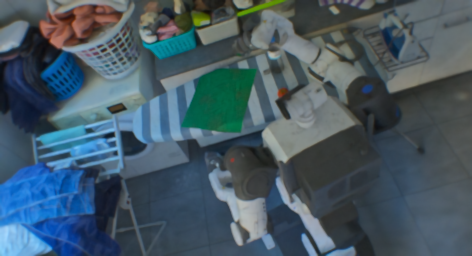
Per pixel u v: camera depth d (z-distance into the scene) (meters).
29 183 1.438
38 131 2.052
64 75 1.838
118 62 1.817
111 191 1.652
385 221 1.923
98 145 1.771
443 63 2.103
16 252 1.295
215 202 2.278
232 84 1.689
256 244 2.045
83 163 2.430
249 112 1.561
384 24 1.571
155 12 1.730
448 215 1.851
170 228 2.255
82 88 1.983
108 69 1.873
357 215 1.119
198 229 2.199
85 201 1.393
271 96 1.581
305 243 1.665
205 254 2.092
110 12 1.674
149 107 1.754
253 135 2.506
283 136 0.949
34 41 1.703
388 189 2.021
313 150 0.891
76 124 1.974
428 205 1.909
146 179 2.535
